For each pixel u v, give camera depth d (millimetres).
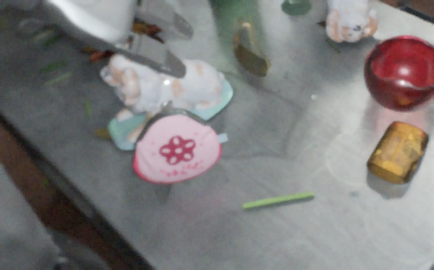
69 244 764
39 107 710
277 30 842
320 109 699
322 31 839
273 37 828
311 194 585
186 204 585
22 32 543
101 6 493
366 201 584
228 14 880
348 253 535
